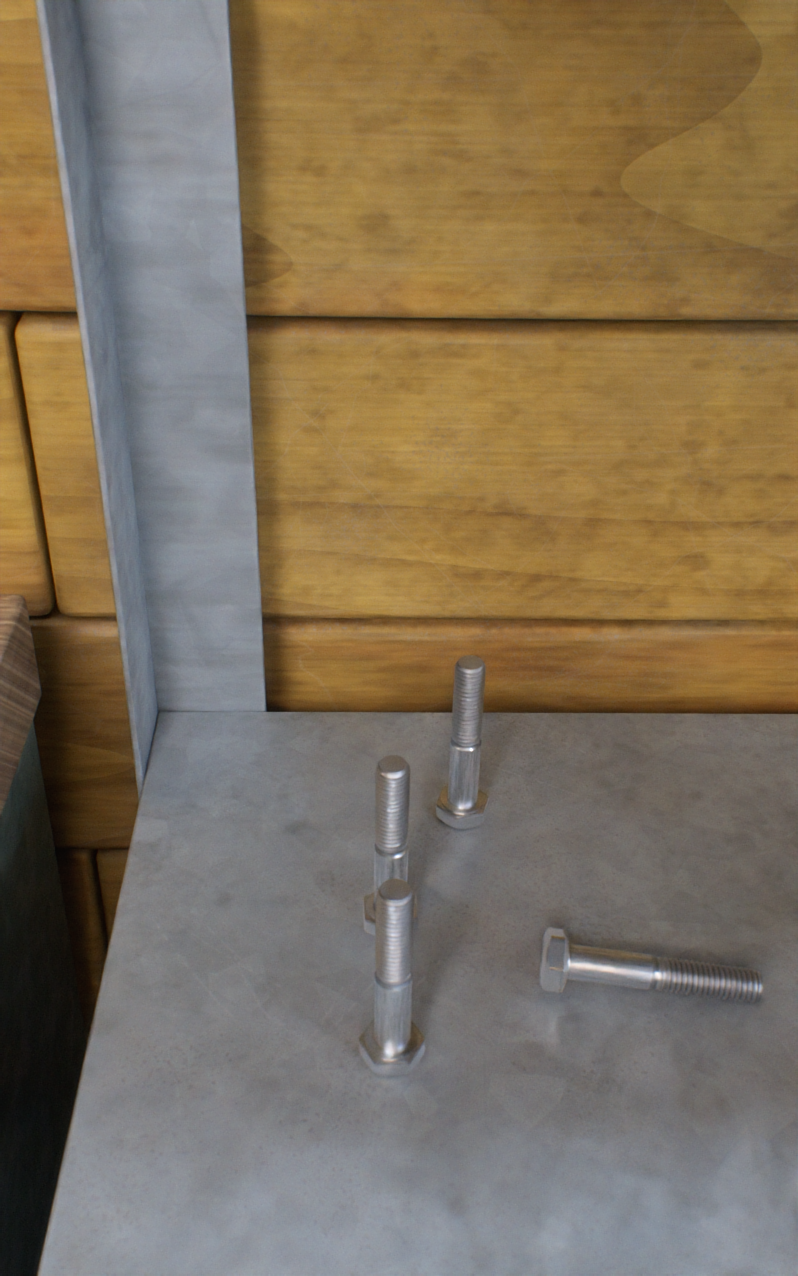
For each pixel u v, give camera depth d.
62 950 0.455
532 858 0.362
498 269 0.358
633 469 0.392
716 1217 0.279
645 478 0.393
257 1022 0.316
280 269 0.357
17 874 0.396
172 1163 0.287
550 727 0.407
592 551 0.407
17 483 0.391
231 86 0.310
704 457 0.390
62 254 0.354
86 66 0.307
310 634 0.423
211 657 0.400
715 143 0.341
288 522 0.400
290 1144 0.291
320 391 0.376
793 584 0.415
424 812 0.375
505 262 0.357
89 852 0.480
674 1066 0.309
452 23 0.325
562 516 0.400
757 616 0.422
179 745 0.397
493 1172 0.286
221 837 0.366
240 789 0.382
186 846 0.363
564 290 0.362
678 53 0.329
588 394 0.378
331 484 0.393
